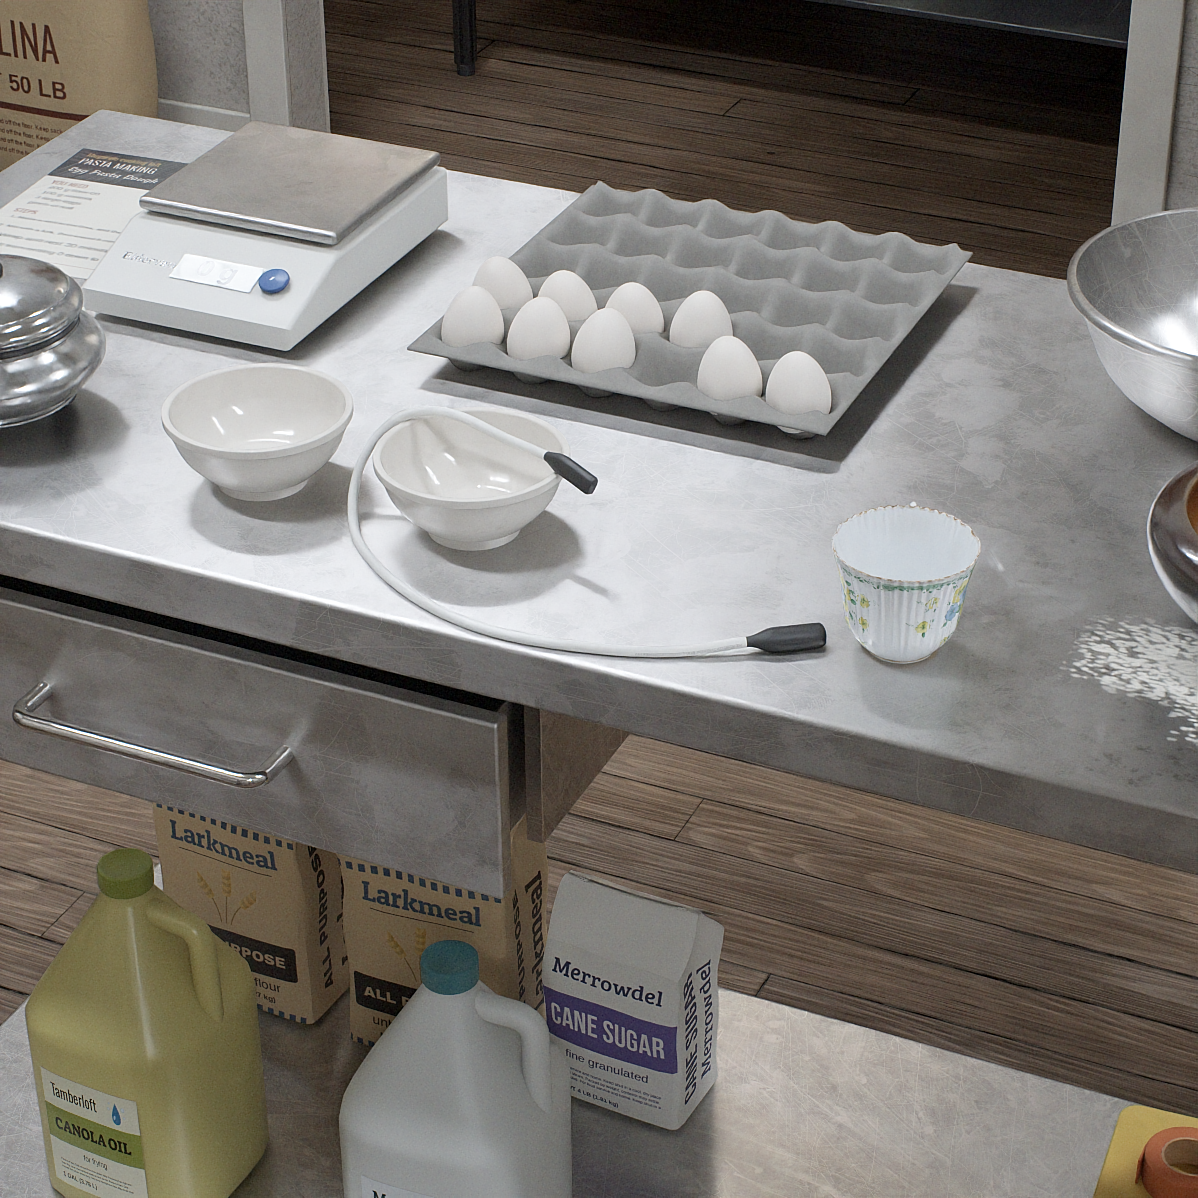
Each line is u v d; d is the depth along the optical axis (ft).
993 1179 7.447
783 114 15.515
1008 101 15.670
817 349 6.233
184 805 6.037
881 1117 7.655
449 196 7.150
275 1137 7.598
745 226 6.832
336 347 6.426
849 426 6.092
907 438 6.045
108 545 5.676
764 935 9.382
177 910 6.997
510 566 5.599
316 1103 7.713
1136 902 9.522
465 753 5.625
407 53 16.338
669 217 6.899
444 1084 6.681
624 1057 7.532
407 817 5.778
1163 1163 7.190
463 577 5.564
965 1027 8.977
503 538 5.660
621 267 6.597
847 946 9.330
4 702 6.117
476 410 5.799
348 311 6.586
